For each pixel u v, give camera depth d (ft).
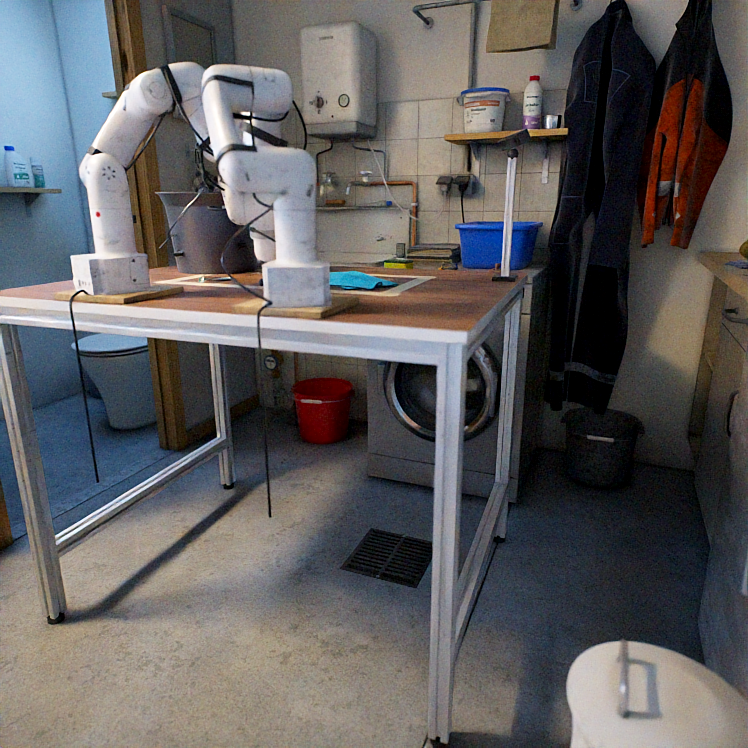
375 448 7.540
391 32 7.964
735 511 4.004
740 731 2.542
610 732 2.543
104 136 4.235
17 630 5.044
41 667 4.644
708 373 7.511
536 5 6.584
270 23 8.582
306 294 3.489
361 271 5.746
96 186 3.907
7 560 6.019
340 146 8.635
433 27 7.745
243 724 4.121
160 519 6.758
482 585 5.624
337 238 9.002
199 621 5.119
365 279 5.009
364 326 3.253
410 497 7.234
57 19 9.991
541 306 7.224
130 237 4.103
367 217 8.723
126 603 5.357
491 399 6.438
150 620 5.138
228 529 6.542
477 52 7.619
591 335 7.851
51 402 10.691
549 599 5.389
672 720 2.558
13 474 7.905
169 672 4.575
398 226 8.575
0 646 4.869
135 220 7.799
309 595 5.442
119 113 4.242
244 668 4.605
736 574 3.809
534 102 7.190
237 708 4.249
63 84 10.280
